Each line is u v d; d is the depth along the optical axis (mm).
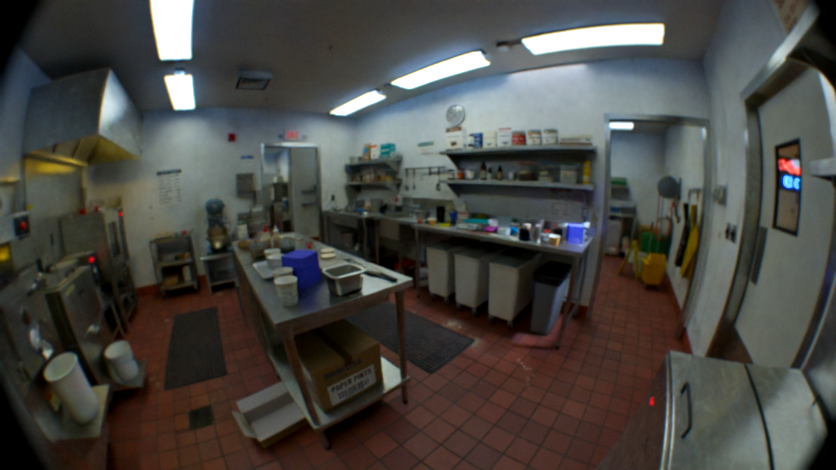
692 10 626
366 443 1114
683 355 456
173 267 2677
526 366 1774
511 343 2108
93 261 1067
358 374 1222
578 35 1460
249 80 2197
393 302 2983
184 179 2700
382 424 1269
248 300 1533
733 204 937
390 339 2215
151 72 1257
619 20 1144
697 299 1457
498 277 2271
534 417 1256
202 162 2876
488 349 2049
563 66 2132
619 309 2448
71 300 480
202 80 1898
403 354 1363
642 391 1204
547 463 900
